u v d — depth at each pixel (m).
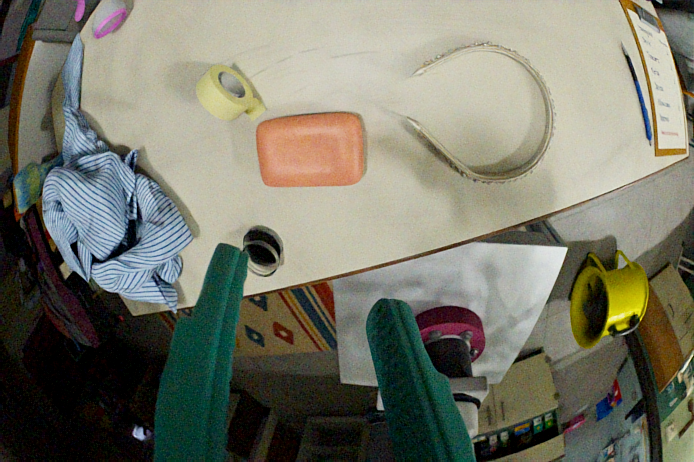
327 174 0.243
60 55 0.302
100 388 2.164
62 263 0.837
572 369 1.508
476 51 0.193
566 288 1.156
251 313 1.481
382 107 0.235
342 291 0.535
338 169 0.240
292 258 0.324
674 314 0.600
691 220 0.685
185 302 0.402
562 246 0.430
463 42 0.193
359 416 1.926
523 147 0.230
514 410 1.110
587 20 0.131
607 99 0.175
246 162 0.275
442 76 0.213
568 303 1.200
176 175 0.292
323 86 0.231
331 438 2.135
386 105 0.234
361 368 0.651
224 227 0.317
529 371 1.272
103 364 1.943
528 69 0.186
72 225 0.224
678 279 0.711
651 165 0.185
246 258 0.085
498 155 0.239
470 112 0.225
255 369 1.800
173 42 0.209
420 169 0.258
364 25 0.198
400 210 0.280
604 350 1.393
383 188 0.271
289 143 0.234
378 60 0.214
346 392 1.774
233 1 0.187
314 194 0.283
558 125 0.210
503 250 0.451
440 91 0.220
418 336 0.094
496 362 0.599
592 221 0.965
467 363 0.450
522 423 1.044
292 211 0.295
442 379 0.078
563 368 1.497
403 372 0.080
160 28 0.197
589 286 0.987
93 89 0.232
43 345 1.811
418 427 0.063
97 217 0.227
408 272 0.496
